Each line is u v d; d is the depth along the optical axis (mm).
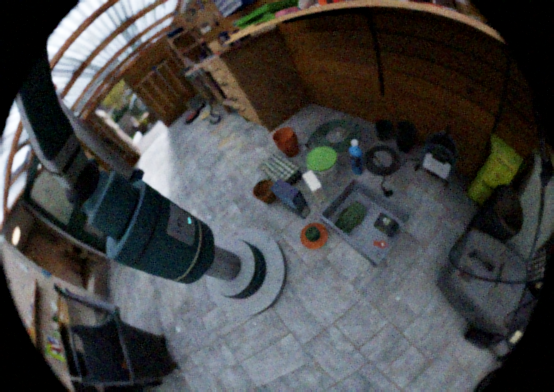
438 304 501
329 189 1094
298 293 854
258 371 671
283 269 908
